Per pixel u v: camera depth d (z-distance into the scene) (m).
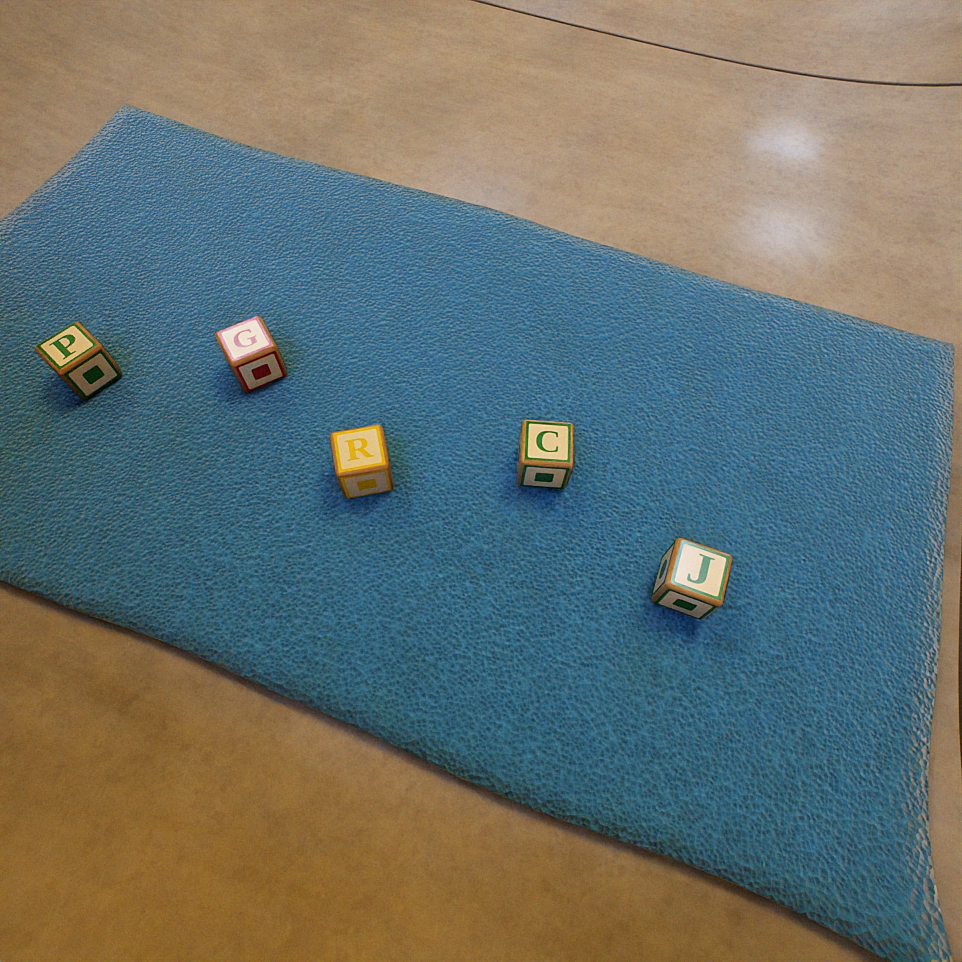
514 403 0.462
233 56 0.648
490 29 0.682
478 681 0.371
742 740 0.360
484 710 0.363
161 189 0.548
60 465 0.428
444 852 0.339
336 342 0.482
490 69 0.650
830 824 0.342
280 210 0.539
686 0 0.710
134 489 0.422
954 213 0.567
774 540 0.417
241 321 0.489
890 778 0.353
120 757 0.356
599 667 0.378
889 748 0.360
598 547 0.413
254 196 0.546
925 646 0.386
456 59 0.657
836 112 0.629
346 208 0.541
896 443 0.450
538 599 0.397
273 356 0.441
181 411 0.452
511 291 0.507
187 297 0.498
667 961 0.321
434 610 0.390
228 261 0.516
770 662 0.381
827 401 0.466
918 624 0.392
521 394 0.466
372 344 0.482
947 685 0.385
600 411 0.461
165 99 0.614
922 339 0.494
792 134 0.615
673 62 0.663
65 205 0.535
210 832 0.341
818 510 0.426
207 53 0.648
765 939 0.326
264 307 0.496
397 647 0.378
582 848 0.342
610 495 0.431
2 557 0.397
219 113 0.608
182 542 0.405
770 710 0.368
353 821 0.345
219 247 0.523
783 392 0.470
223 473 0.431
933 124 0.617
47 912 0.327
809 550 0.413
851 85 0.646
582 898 0.331
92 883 0.330
